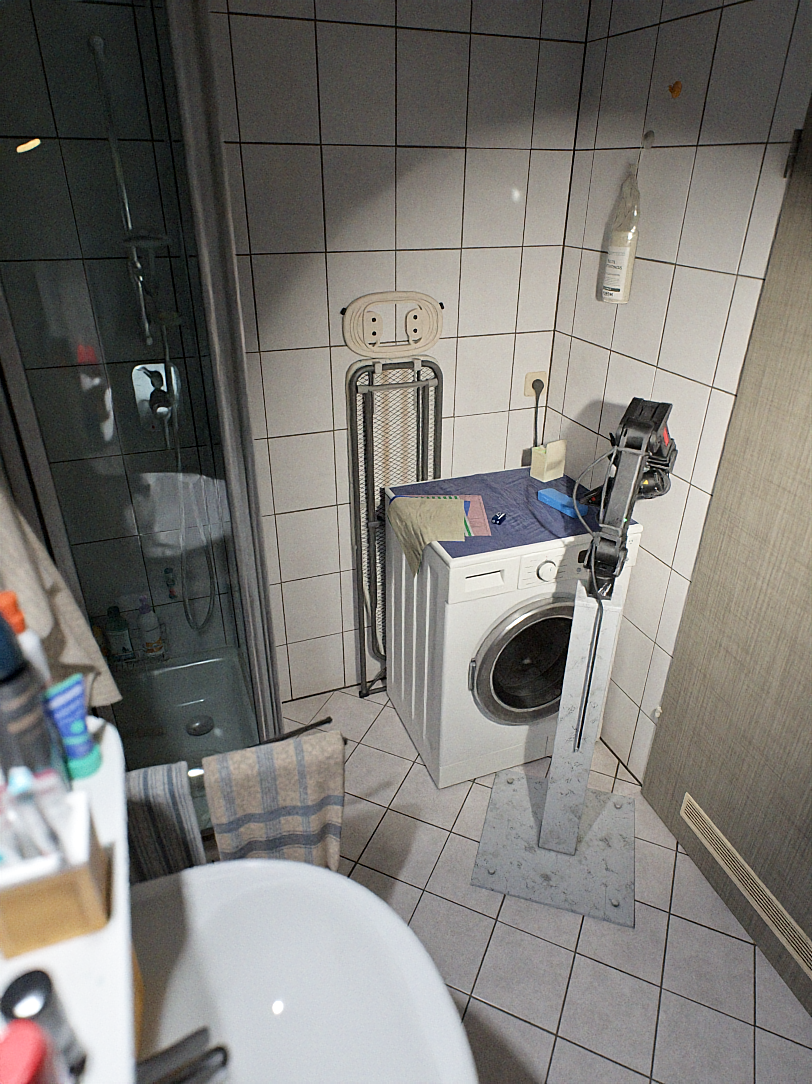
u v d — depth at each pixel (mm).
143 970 870
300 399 2019
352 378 1997
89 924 582
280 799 1215
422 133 1812
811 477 1384
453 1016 822
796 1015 1595
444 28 1721
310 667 2485
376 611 2439
